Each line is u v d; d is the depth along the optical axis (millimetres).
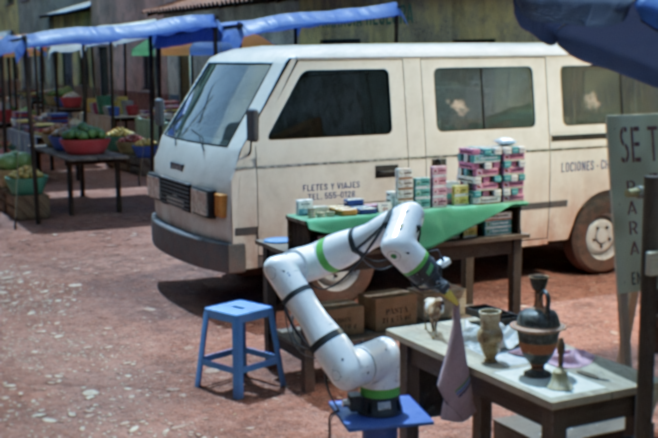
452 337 3605
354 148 7807
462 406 3609
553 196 8642
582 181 8752
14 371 6435
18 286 8789
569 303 8020
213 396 5935
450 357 3606
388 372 3677
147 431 5397
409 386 4086
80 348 6927
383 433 3717
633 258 4970
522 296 8264
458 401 3606
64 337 7208
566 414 3321
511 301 6528
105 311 7917
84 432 5390
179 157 8109
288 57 7588
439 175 6190
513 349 3818
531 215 8575
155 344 7001
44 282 8947
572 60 8655
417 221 3542
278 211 7591
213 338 7140
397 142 7962
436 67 8100
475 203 6289
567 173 8674
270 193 7546
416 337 3995
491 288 8538
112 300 8260
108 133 17960
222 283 8845
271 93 7538
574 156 8687
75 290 8635
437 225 6116
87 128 12791
